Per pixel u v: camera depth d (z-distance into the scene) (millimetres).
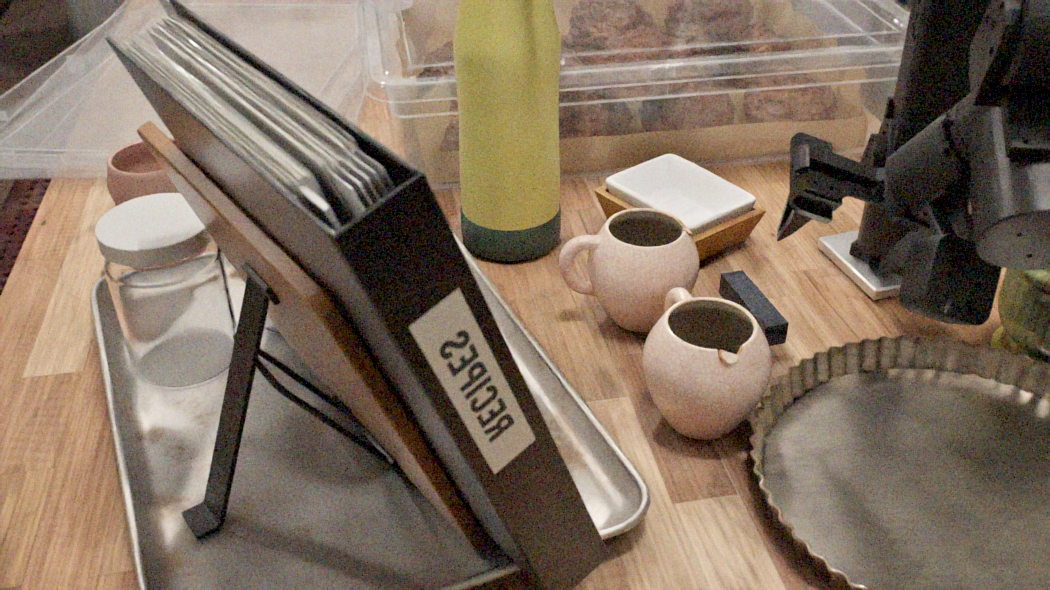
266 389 761
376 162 404
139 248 689
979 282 597
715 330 740
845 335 815
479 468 475
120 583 616
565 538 544
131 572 623
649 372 692
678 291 730
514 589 609
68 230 969
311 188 412
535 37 802
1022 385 753
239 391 616
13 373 788
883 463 691
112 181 849
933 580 608
